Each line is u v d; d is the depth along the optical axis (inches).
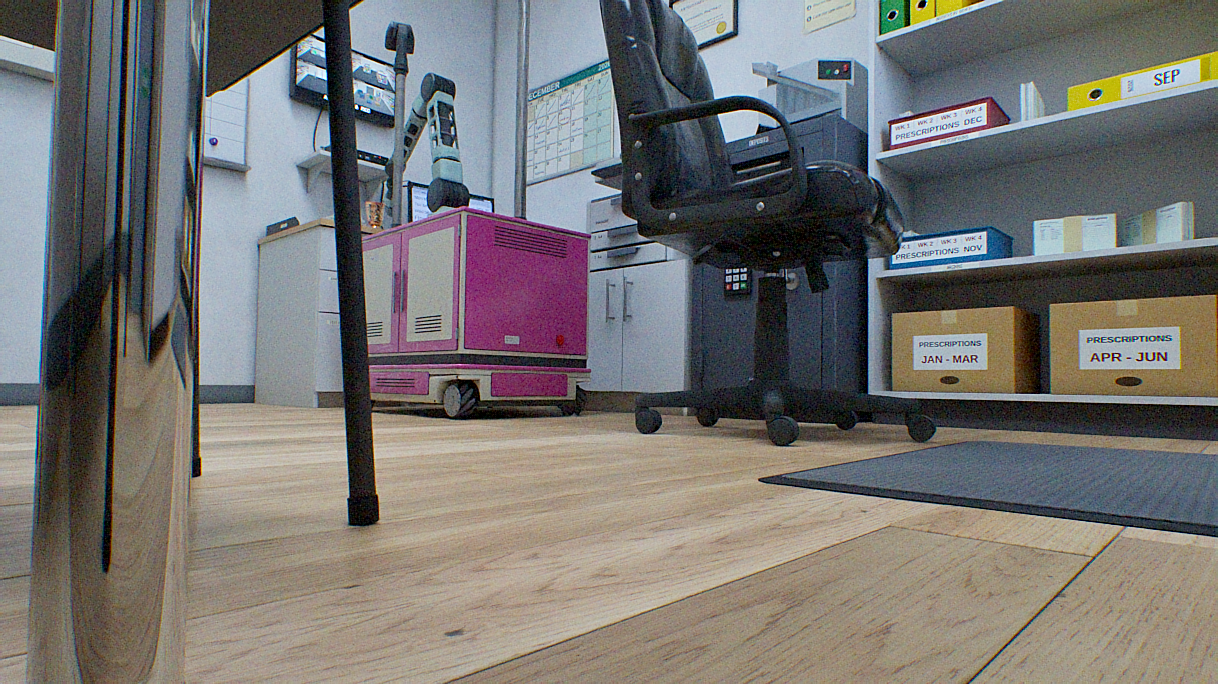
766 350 62.59
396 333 90.06
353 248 21.36
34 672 7.74
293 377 112.13
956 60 90.51
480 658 11.06
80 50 7.93
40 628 7.71
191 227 8.64
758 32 114.30
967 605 14.23
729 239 60.40
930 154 83.53
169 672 8.36
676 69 70.03
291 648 11.35
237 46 26.11
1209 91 64.91
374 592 14.43
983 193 89.03
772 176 55.00
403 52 94.17
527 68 89.37
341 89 21.46
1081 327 71.10
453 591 14.58
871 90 85.84
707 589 15.09
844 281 83.96
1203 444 59.01
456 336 79.59
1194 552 19.16
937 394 79.16
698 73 74.51
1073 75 82.74
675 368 98.25
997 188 87.93
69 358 7.79
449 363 81.32
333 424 68.34
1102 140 78.01
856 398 59.34
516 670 10.66
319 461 37.30
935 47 87.15
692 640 12.03
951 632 12.63
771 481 31.58
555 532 20.47
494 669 10.69
